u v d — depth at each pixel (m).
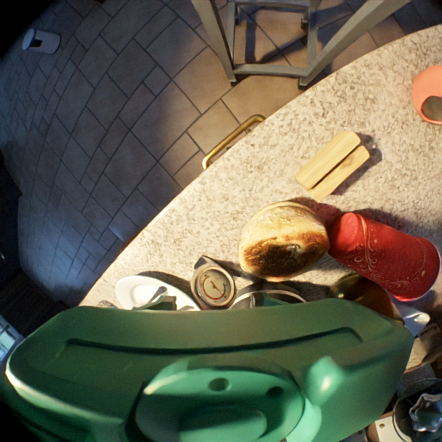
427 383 0.118
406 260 0.123
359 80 0.105
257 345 0.069
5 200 0.937
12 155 0.918
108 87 0.754
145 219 1.225
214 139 0.926
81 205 1.189
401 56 0.085
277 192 0.162
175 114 0.858
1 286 1.404
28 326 1.638
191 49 0.674
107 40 0.590
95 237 1.355
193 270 0.222
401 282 0.130
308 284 0.225
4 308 1.360
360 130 0.127
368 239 0.128
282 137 0.137
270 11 0.549
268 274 0.175
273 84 0.762
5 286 1.536
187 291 0.247
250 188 0.162
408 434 0.097
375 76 0.101
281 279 0.180
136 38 0.613
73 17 0.418
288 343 0.071
